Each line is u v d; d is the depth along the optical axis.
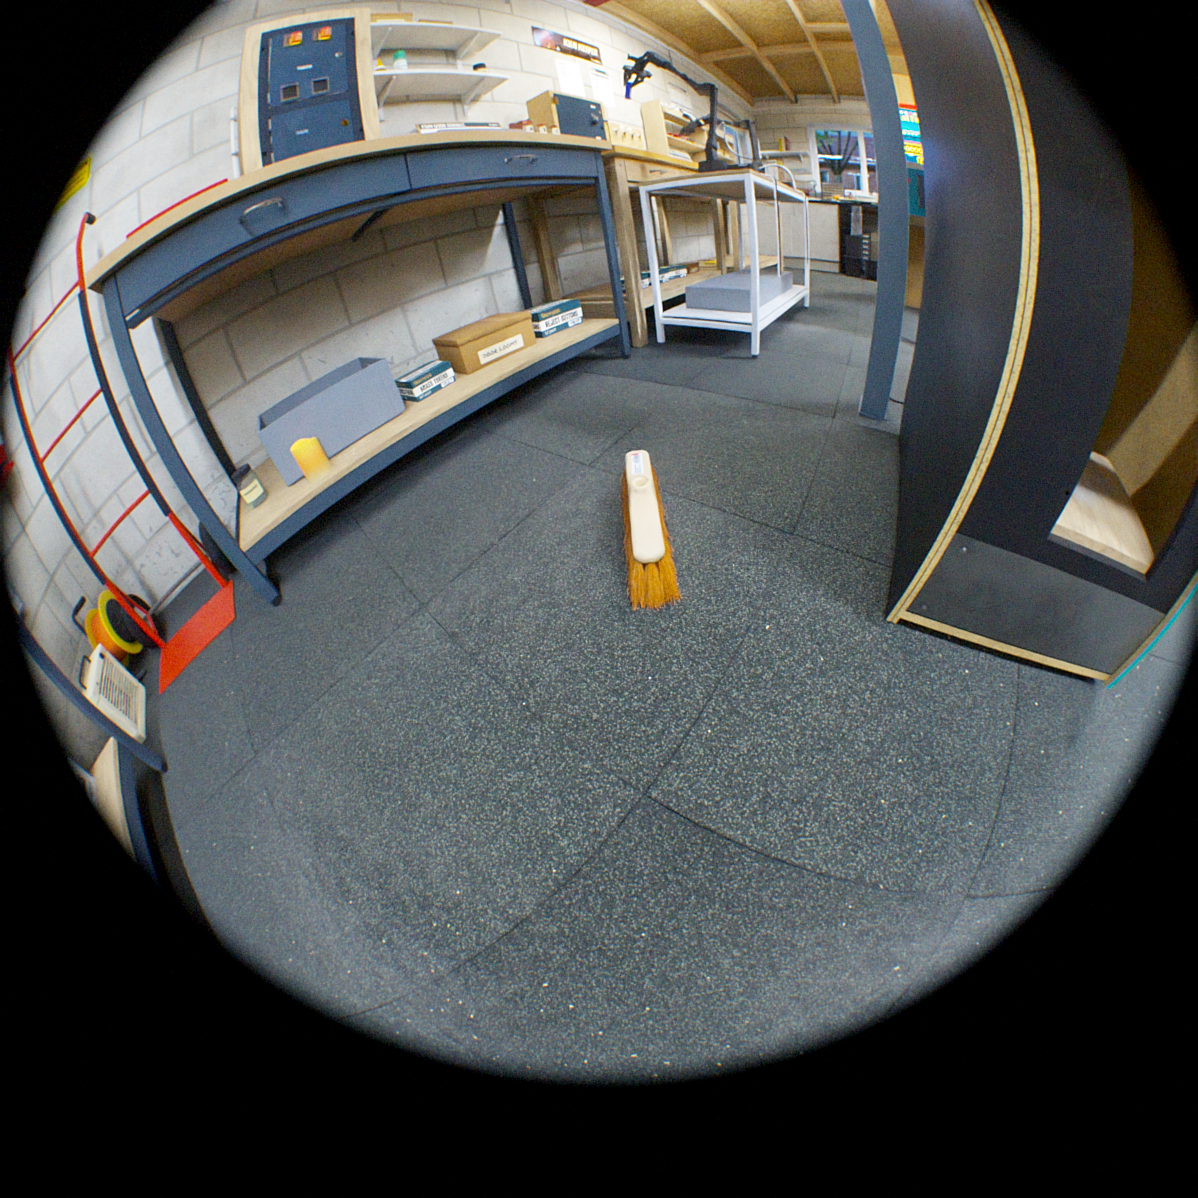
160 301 0.275
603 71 1.415
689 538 0.664
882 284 0.687
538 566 0.662
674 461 0.866
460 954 0.134
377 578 0.679
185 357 0.594
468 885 0.227
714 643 0.487
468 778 0.356
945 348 0.402
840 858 0.198
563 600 0.593
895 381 1.065
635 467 0.708
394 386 0.890
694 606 0.546
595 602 0.581
